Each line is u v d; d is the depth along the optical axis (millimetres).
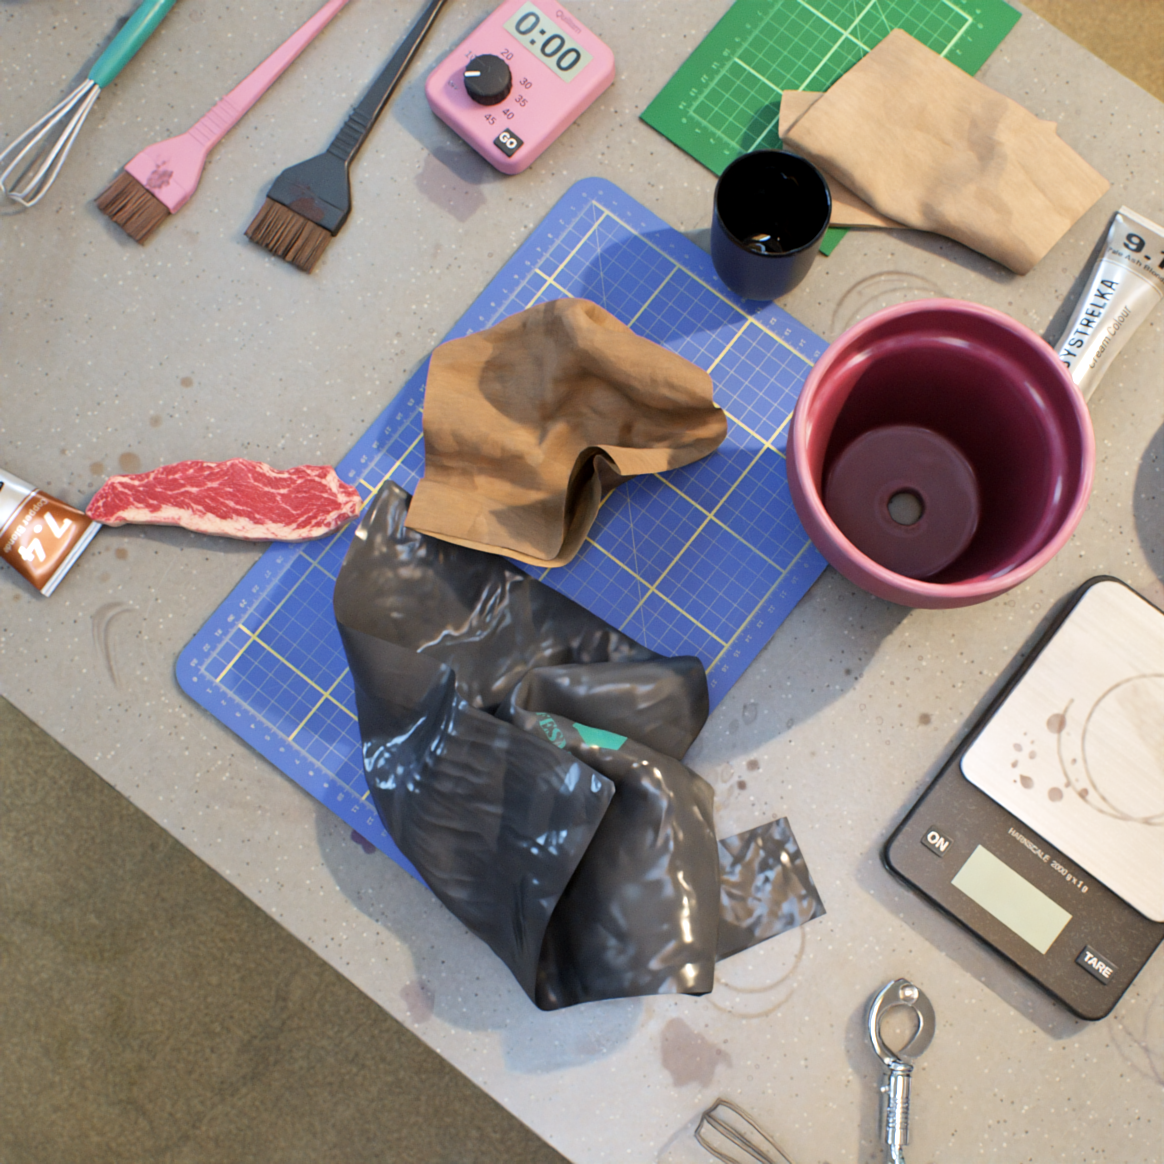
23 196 938
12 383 922
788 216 913
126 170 933
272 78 944
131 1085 1742
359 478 910
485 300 925
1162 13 1927
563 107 924
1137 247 921
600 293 926
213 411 919
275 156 943
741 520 905
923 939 873
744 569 901
